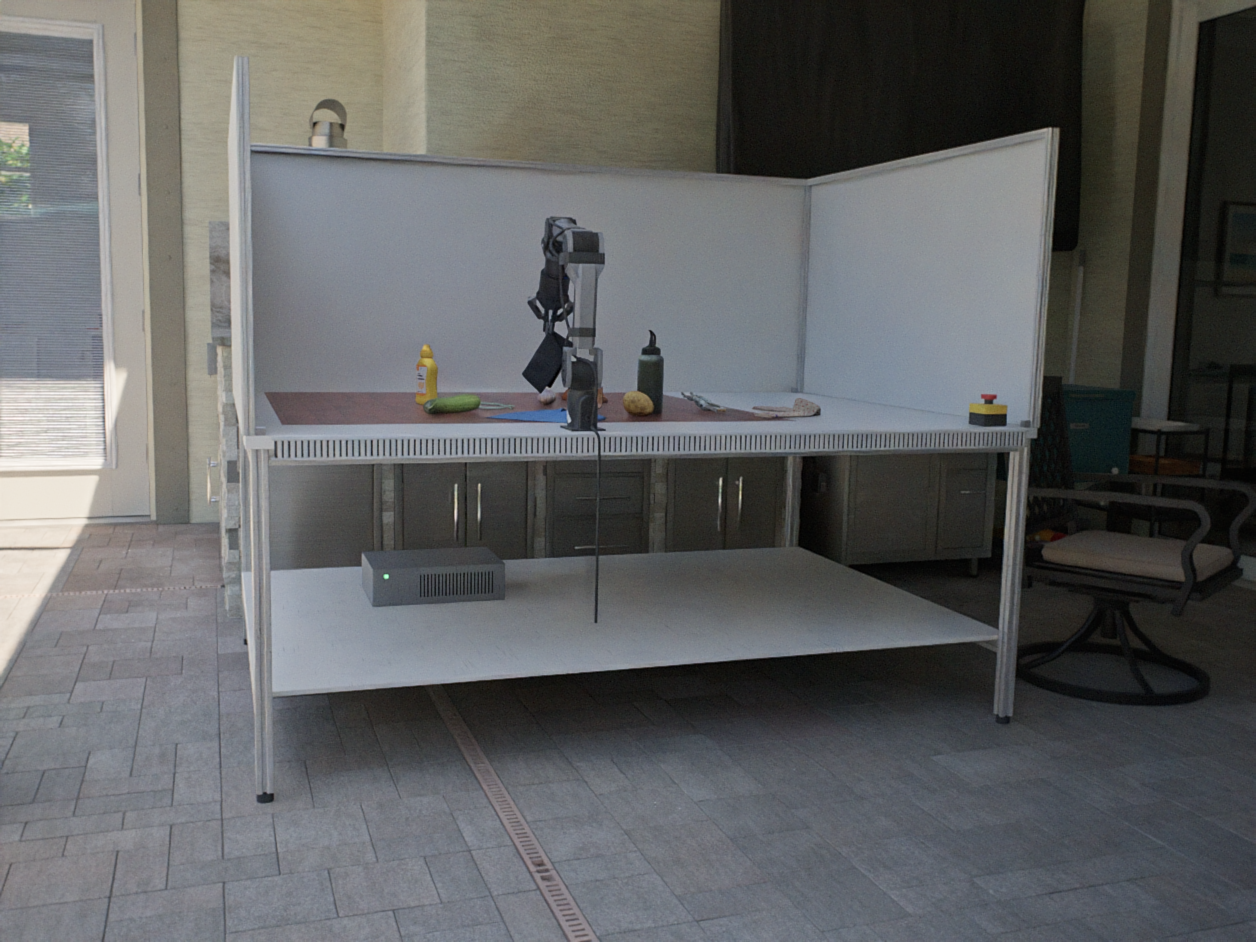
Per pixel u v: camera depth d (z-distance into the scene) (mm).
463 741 2892
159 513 5633
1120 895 2187
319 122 4951
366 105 5727
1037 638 3965
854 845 2368
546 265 2938
